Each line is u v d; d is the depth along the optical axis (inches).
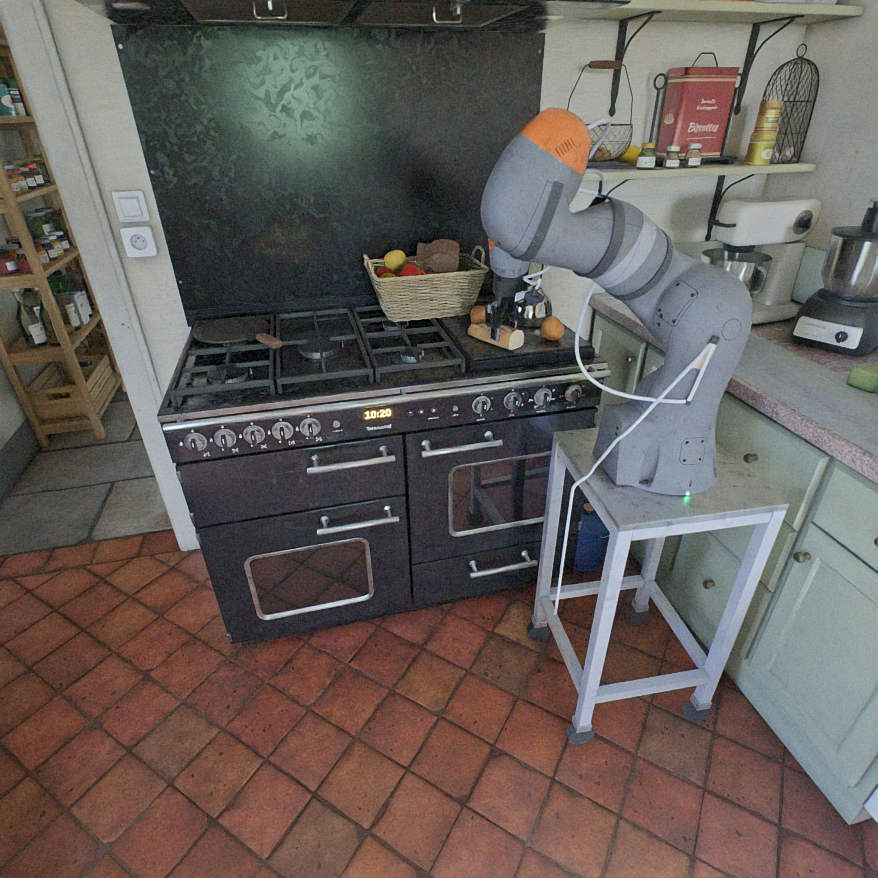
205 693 63.12
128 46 53.44
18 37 51.01
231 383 49.86
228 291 66.92
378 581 64.02
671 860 48.67
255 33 55.37
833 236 57.59
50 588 77.31
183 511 80.14
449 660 66.63
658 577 75.75
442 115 63.23
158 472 76.04
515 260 50.43
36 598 75.90
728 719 59.83
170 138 57.91
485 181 68.04
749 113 72.35
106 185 58.74
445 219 69.11
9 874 48.26
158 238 62.43
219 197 61.72
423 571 65.04
